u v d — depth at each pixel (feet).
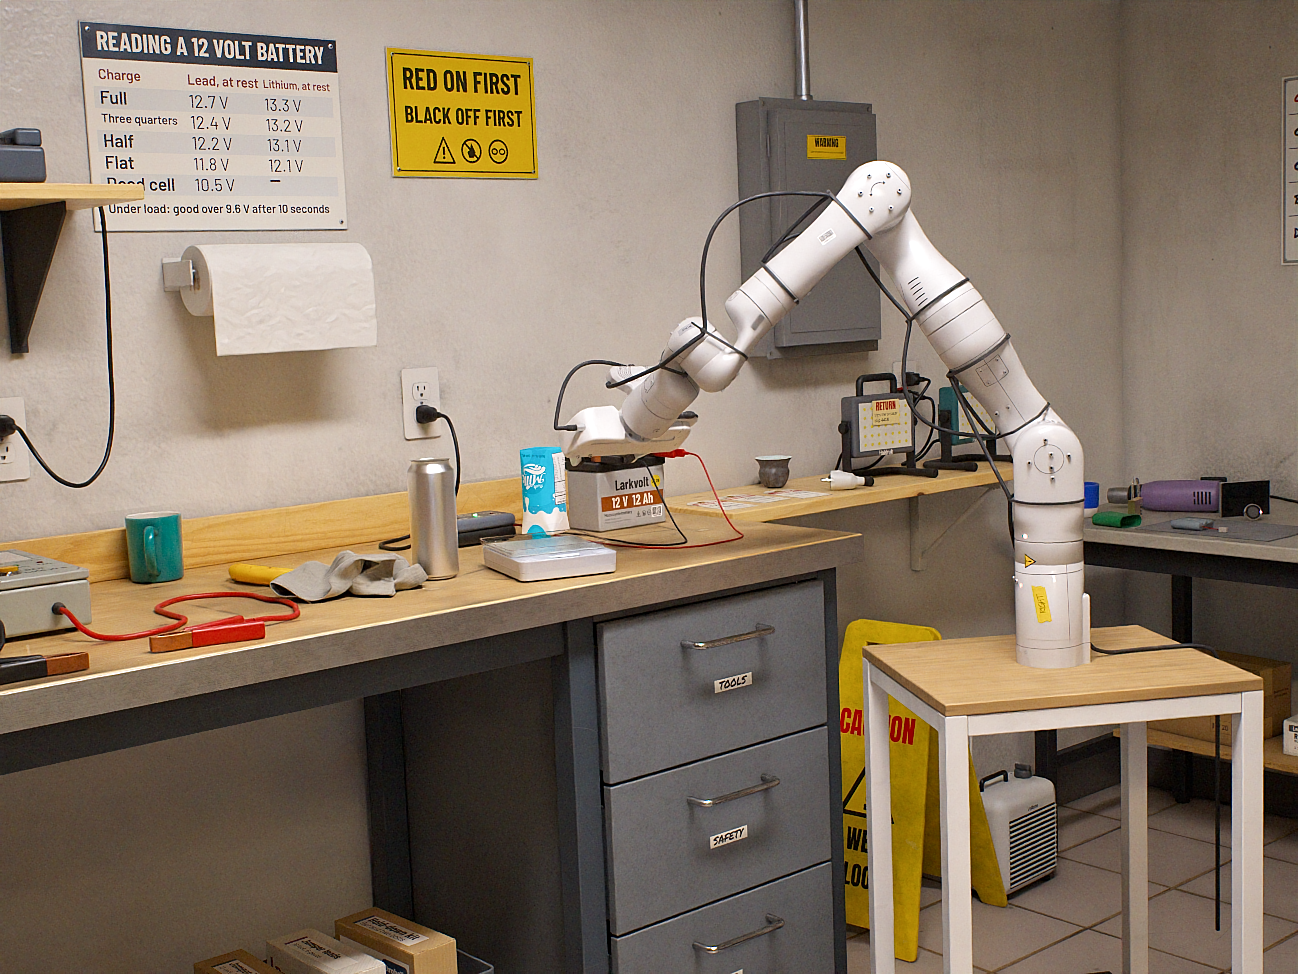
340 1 8.722
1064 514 7.287
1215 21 12.598
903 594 11.947
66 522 7.948
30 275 7.503
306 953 7.738
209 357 8.370
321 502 8.775
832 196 7.294
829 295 10.780
